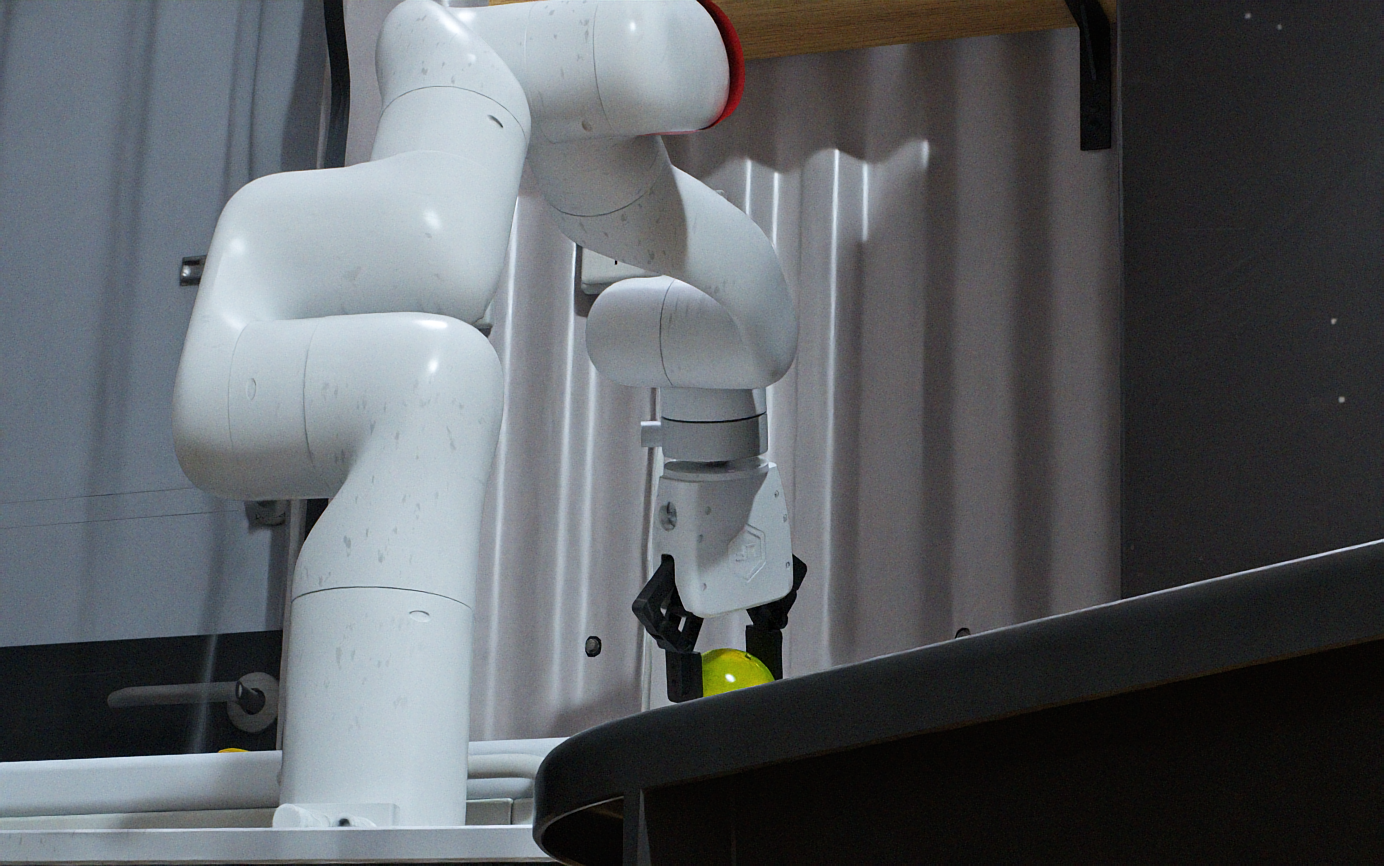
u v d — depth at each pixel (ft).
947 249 8.564
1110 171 8.453
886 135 8.704
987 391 8.418
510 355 8.863
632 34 6.028
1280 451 5.859
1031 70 8.608
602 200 6.697
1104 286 8.375
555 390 8.745
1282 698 1.218
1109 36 8.522
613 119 6.098
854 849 1.375
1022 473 8.328
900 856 1.354
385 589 5.303
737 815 1.431
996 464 8.345
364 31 9.189
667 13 6.115
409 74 5.832
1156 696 1.263
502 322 8.880
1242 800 1.226
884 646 8.343
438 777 5.284
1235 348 5.930
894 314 8.546
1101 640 1.219
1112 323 8.351
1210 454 5.894
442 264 5.599
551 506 8.666
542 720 8.524
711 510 7.482
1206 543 5.856
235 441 5.443
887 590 8.372
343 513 5.342
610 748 1.422
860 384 8.549
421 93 5.784
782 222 8.737
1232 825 1.227
